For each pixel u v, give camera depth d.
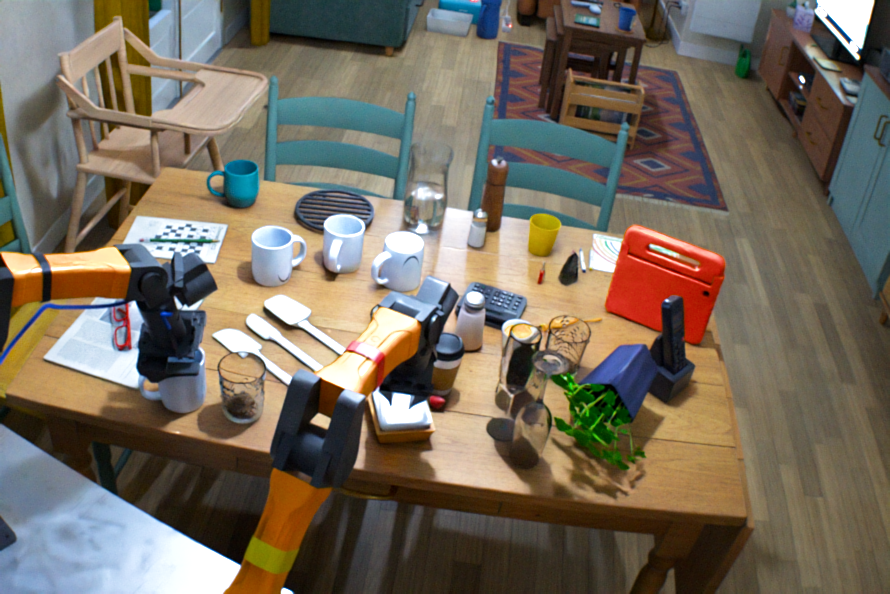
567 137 2.242
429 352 1.266
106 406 1.455
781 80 4.604
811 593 2.013
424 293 1.280
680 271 1.659
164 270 1.246
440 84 4.603
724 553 1.399
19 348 1.988
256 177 1.994
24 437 2.328
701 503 1.357
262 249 1.732
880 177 3.268
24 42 2.640
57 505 1.307
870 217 3.331
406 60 4.849
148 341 1.367
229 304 1.722
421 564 2.102
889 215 3.142
